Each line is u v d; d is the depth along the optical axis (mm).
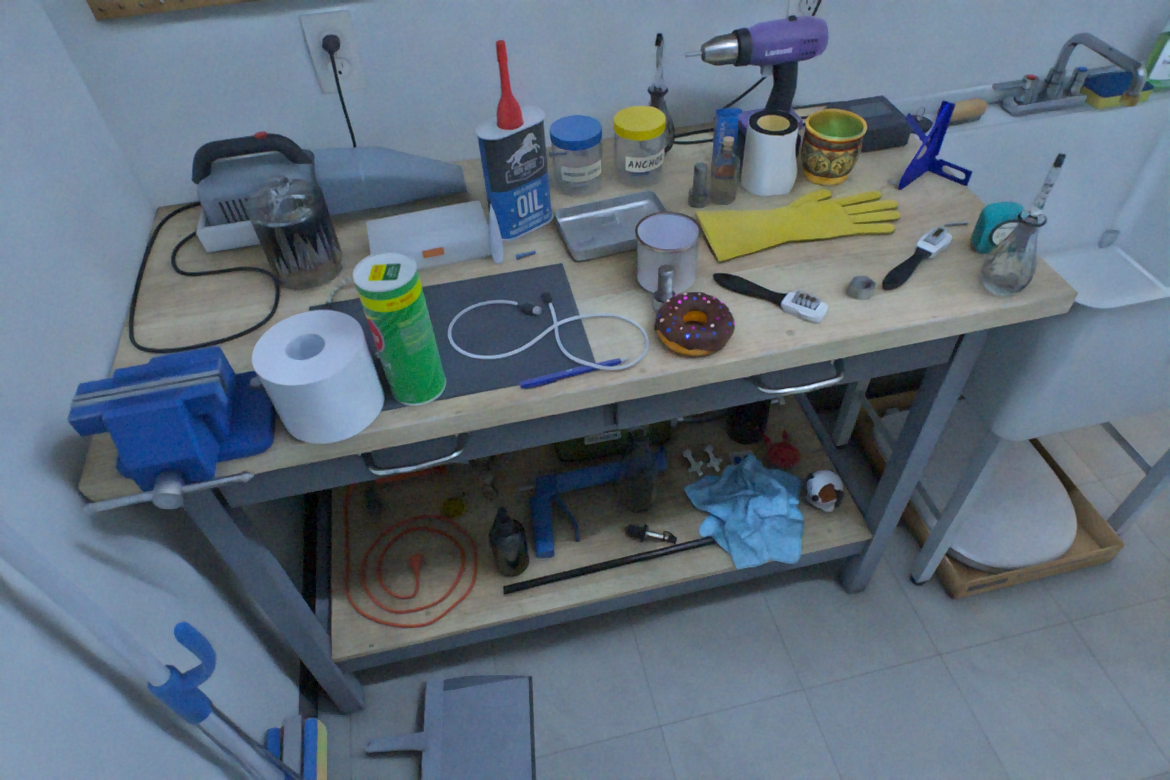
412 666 1606
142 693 909
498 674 1548
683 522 1536
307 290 1055
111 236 1060
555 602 1427
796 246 1080
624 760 1463
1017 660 1565
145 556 980
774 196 1167
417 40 1127
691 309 954
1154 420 1977
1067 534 1694
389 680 1587
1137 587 1663
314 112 1169
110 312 1014
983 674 1548
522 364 937
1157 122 1426
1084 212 1543
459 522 1557
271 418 877
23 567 651
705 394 1056
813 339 950
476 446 1026
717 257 1061
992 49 1360
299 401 809
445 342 970
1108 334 1088
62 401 860
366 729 1521
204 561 1158
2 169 832
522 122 1018
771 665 1578
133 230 1135
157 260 1117
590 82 1235
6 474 740
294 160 1096
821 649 1597
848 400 1825
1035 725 1477
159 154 1162
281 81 1125
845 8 1242
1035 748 1449
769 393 1025
